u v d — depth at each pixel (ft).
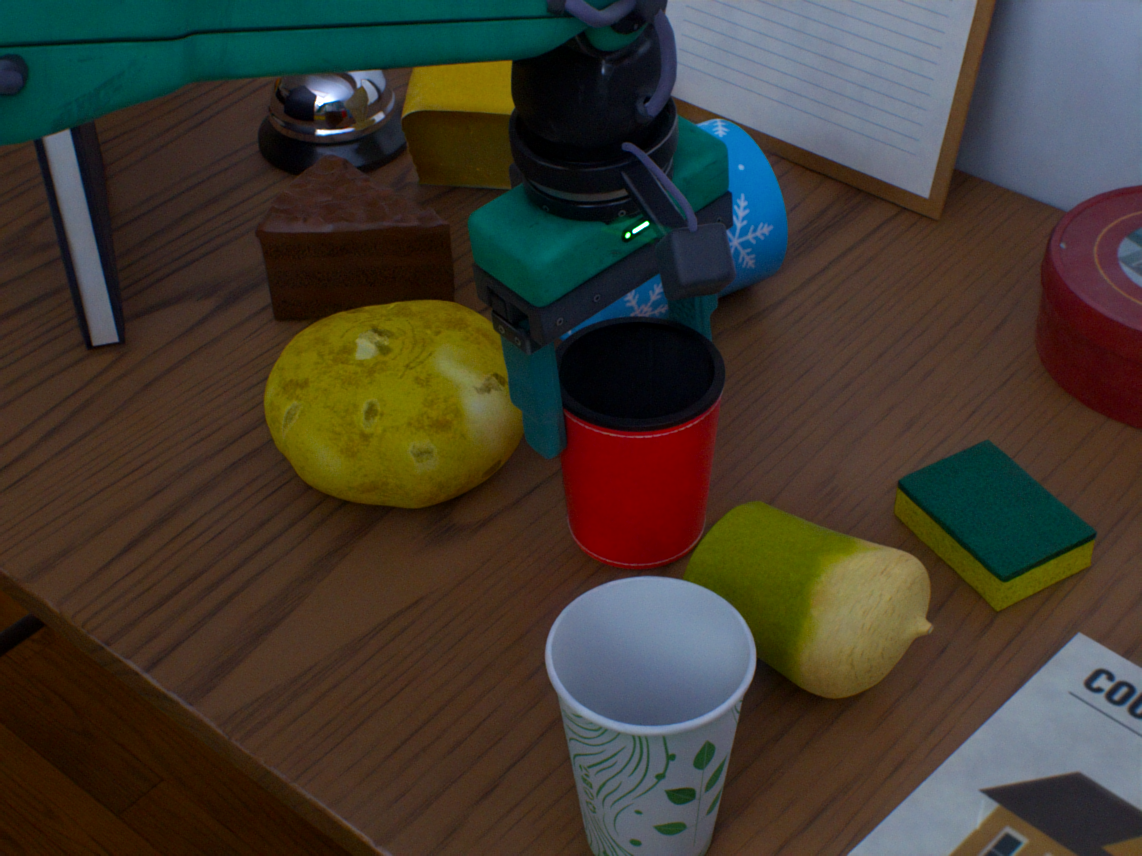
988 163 3.767
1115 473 3.038
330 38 1.877
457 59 2.045
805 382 3.239
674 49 2.303
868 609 2.511
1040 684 2.690
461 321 2.985
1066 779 2.556
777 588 2.580
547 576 2.887
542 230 2.466
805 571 2.574
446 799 2.558
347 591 2.872
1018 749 2.599
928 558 2.897
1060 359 3.180
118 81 1.678
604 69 2.319
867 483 3.034
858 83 3.617
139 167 3.832
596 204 2.447
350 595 2.865
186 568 2.920
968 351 3.295
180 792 5.708
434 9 1.977
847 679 2.553
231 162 3.838
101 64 1.655
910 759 2.592
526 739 2.636
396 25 1.943
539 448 2.755
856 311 3.393
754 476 3.054
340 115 3.730
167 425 3.191
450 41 2.019
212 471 3.096
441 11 1.987
